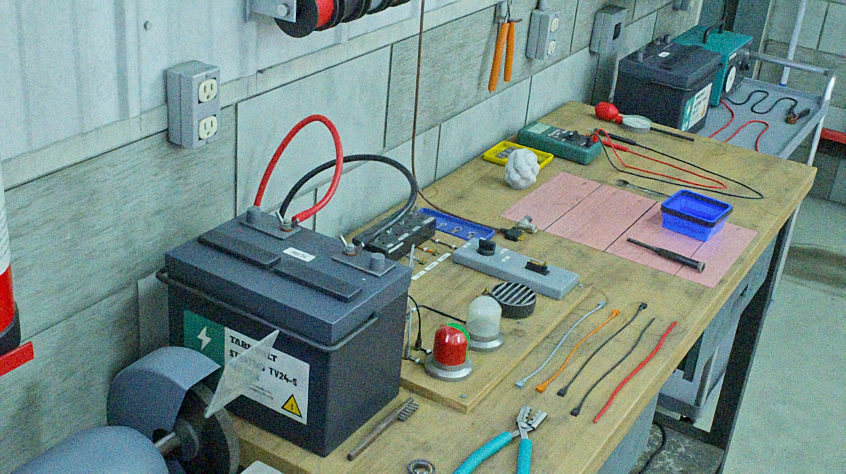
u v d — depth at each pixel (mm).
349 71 1728
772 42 4368
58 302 1320
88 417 1436
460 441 1369
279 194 1664
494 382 1477
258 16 1493
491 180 2122
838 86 4291
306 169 1708
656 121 2566
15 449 1334
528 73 2361
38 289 1284
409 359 1500
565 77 2563
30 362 1310
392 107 1885
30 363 1310
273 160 1564
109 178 1329
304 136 1674
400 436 1368
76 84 1243
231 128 1509
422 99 1972
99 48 1256
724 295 1828
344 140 1781
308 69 1625
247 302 1285
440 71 1999
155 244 1445
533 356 1563
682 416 2838
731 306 2086
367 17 1735
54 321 1329
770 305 3265
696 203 2039
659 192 2142
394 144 1942
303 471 1299
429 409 1425
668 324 1679
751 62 4326
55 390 1364
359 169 1853
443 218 1940
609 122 2482
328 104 1705
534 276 1709
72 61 1227
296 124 1550
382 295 1307
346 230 1880
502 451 1359
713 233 1973
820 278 3833
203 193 1500
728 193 2169
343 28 1674
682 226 1966
